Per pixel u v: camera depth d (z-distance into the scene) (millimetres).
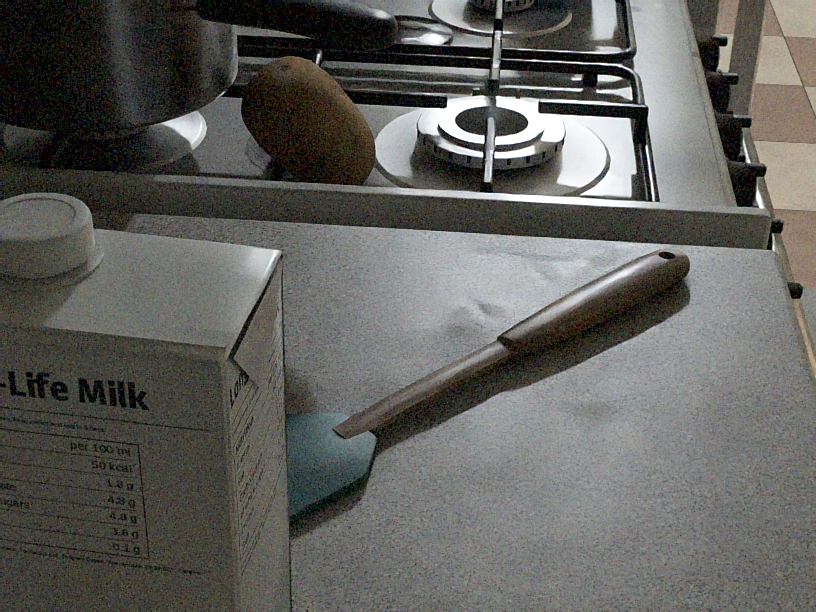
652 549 537
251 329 382
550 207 765
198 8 789
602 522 549
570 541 539
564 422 603
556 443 591
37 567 413
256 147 910
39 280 393
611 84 1009
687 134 941
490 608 508
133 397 375
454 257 720
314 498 549
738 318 677
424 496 560
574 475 573
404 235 738
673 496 563
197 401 372
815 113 3089
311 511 548
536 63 1000
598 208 764
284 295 686
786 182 2804
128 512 396
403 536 540
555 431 598
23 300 386
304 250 723
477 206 768
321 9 726
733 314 680
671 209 763
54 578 414
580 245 733
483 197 770
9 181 782
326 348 647
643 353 650
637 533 544
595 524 548
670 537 543
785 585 521
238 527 397
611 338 660
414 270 708
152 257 407
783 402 619
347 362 638
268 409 417
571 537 541
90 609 418
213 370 366
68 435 385
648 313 679
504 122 924
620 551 535
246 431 394
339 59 1009
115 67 813
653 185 842
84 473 391
